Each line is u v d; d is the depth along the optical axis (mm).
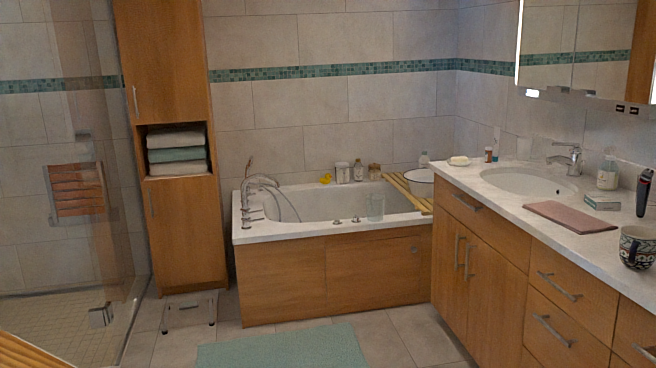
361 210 3146
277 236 2349
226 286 2875
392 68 3046
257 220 2428
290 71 2933
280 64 2911
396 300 2636
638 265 1177
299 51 2911
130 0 2347
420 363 2177
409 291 2596
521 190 2145
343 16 2903
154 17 2388
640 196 1488
